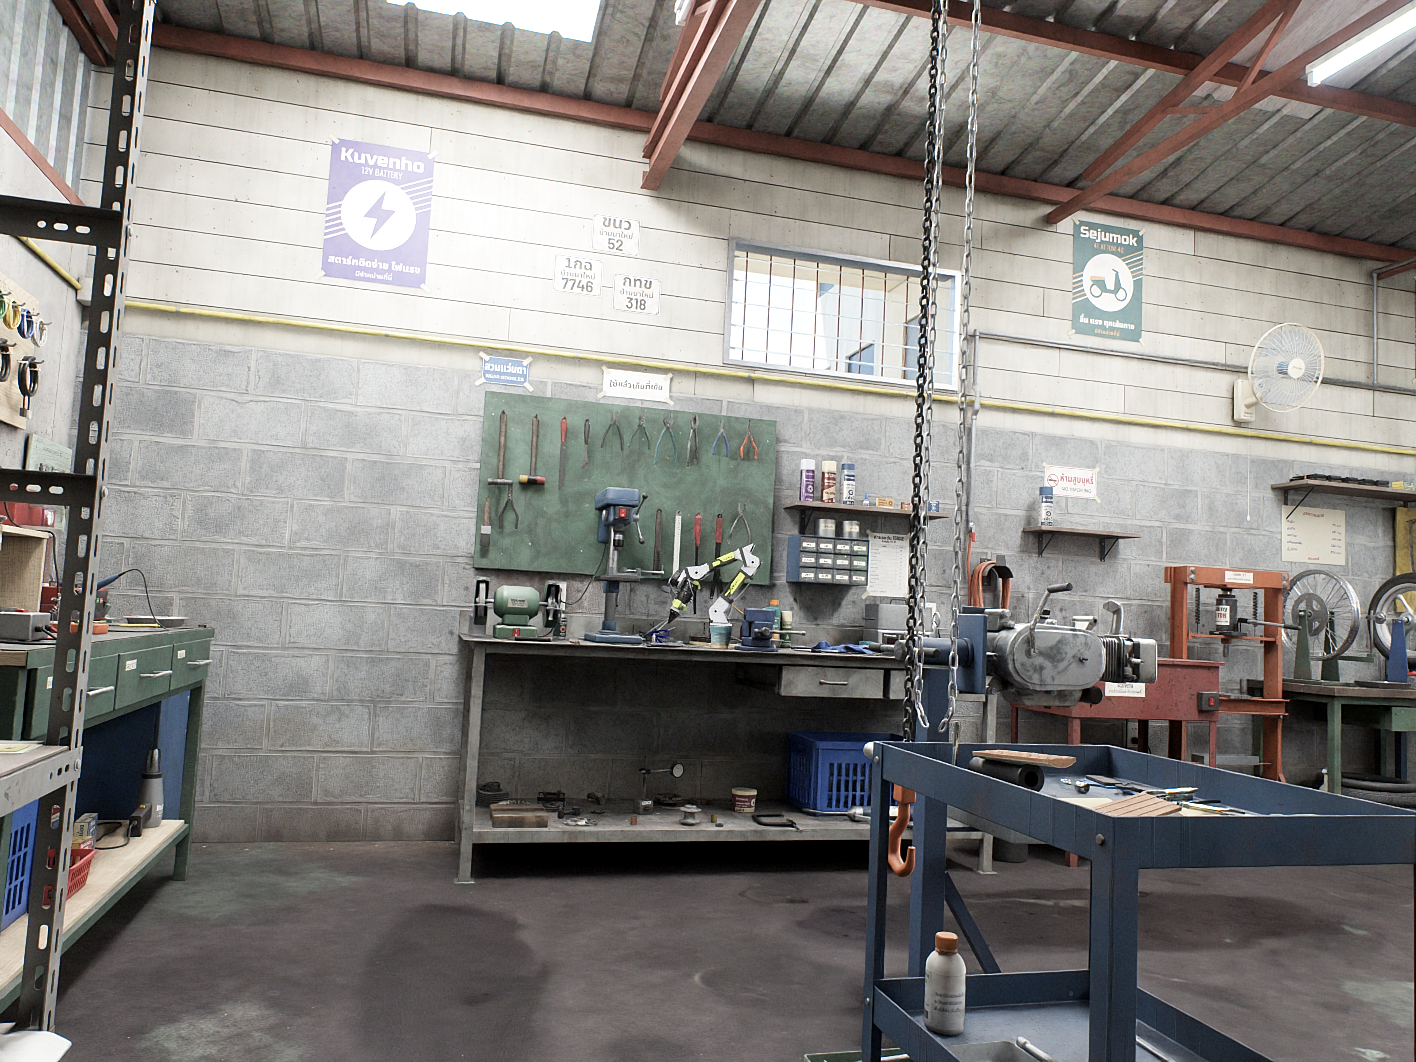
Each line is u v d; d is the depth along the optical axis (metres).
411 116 4.384
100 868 2.816
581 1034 2.371
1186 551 5.280
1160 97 4.542
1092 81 4.435
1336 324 5.653
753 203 4.779
